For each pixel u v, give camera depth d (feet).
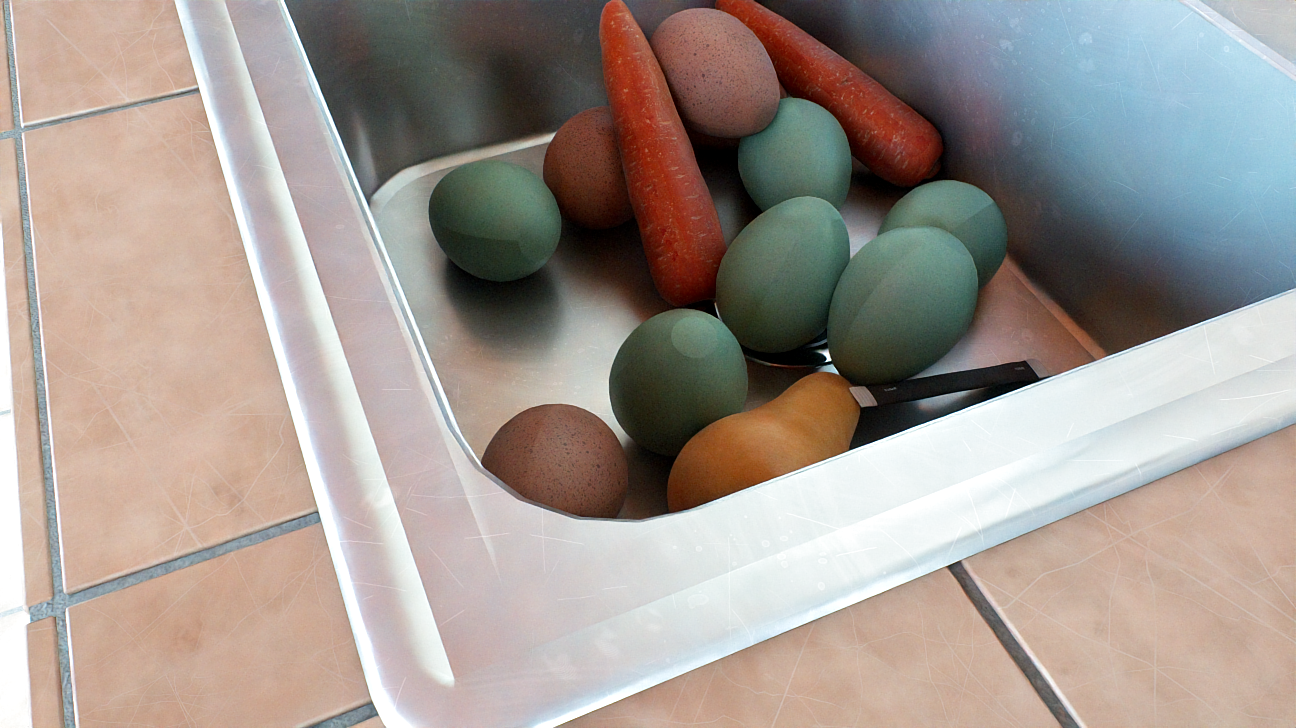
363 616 0.817
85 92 1.285
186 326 1.033
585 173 1.776
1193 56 1.439
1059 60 1.659
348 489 0.892
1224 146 1.429
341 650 0.811
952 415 0.964
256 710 0.780
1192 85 1.452
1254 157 1.393
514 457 1.337
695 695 0.789
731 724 0.775
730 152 2.067
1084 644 0.818
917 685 0.795
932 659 0.809
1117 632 0.825
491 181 1.695
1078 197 1.694
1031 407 0.960
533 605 0.828
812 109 1.839
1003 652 0.813
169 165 1.195
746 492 0.899
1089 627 0.827
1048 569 0.861
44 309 1.047
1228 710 0.784
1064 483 0.899
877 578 0.842
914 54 1.982
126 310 1.046
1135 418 0.951
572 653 0.796
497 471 1.338
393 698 0.773
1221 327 1.026
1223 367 0.993
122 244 1.109
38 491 0.910
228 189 1.166
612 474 1.378
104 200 1.155
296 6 1.671
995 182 1.864
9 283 1.075
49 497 0.908
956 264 1.498
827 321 1.640
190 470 0.921
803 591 0.831
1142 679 0.799
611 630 0.811
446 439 0.934
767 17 1.996
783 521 0.879
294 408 0.957
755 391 1.670
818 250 1.572
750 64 1.747
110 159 1.201
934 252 1.496
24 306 1.054
